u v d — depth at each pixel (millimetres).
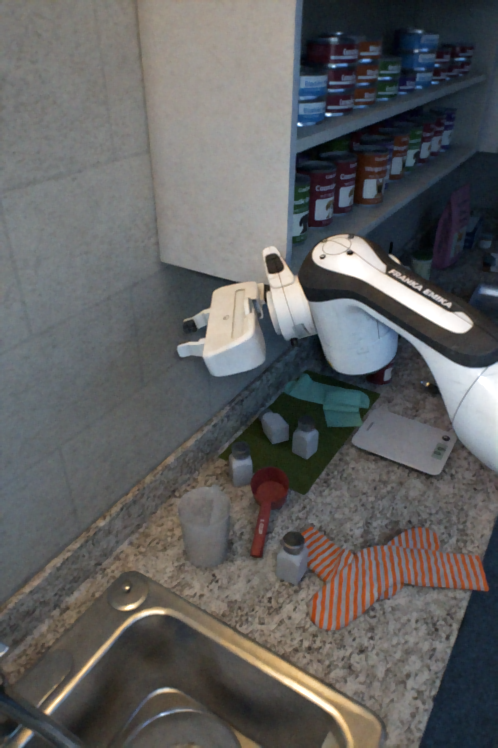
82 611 994
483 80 1586
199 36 745
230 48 730
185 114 813
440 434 1383
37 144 709
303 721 907
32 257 753
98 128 783
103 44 749
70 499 967
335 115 955
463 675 1818
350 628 970
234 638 951
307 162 1069
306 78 840
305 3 1114
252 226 842
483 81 1608
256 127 763
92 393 934
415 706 863
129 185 866
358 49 931
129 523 1108
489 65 1583
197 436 1245
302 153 1135
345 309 622
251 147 781
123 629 965
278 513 1189
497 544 2262
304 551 1024
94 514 1037
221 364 721
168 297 1034
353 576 1032
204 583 1044
